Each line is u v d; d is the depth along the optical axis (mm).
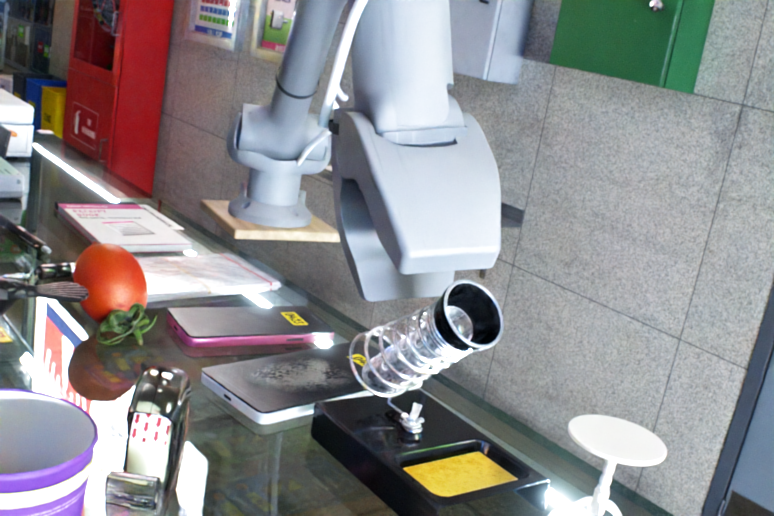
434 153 520
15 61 10094
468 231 503
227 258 913
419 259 493
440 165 515
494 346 2685
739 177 2035
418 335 526
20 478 319
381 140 518
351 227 570
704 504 2140
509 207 2606
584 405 2425
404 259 491
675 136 2165
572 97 2411
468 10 2500
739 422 2053
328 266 3342
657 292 2227
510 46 2495
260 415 584
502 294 2650
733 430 2066
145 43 4217
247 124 1038
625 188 2290
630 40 2079
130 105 4274
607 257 2345
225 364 646
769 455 2005
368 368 582
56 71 5661
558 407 2498
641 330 2270
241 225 1037
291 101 976
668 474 2220
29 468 389
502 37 2464
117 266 667
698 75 2105
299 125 1029
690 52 2057
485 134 2676
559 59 2251
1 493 319
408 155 514
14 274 756
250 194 1079
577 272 2426
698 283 2134
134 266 679
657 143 2207
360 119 530
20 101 1239
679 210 2167
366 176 511
